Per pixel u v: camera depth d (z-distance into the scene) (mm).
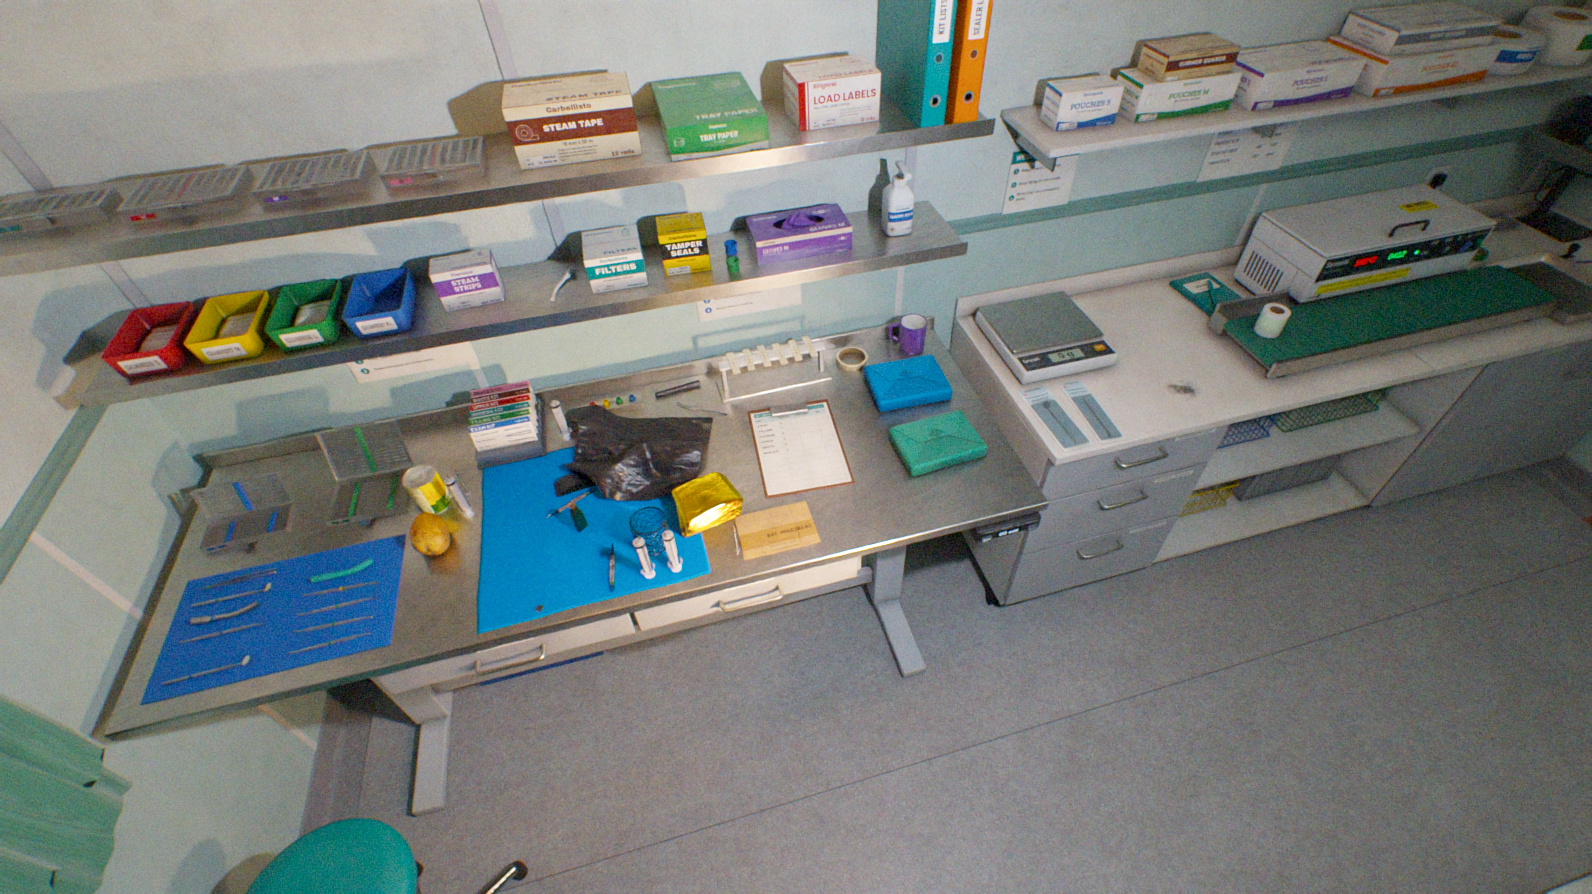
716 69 1596
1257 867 1965
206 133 1419
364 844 1485
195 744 1671
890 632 2430
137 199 1309
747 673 2388
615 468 1749
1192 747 2193
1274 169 2240
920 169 1908
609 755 2209
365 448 1778
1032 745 2206
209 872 1630
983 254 2164
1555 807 2057
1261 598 2551
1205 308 2275
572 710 2311
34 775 1199
